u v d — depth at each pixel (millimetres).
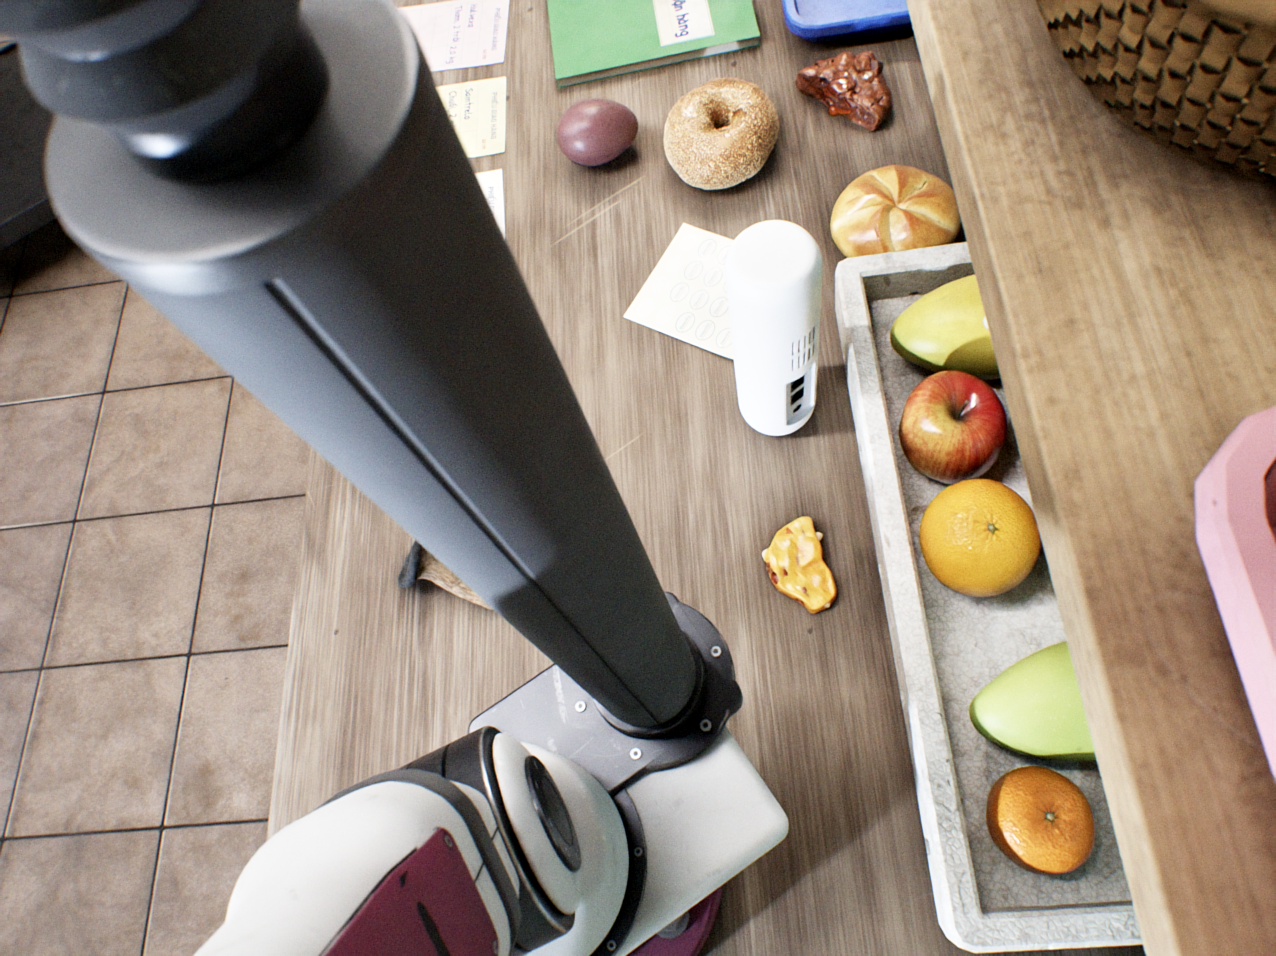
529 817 321
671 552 695
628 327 785
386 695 681
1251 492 192
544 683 470
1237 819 203
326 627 711
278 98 107
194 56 95
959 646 618
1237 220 264
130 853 1511
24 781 1590
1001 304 266
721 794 442
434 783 282
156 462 1827
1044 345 257
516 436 170
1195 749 210
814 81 846
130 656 1659
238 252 106
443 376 143
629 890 429
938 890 549
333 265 113
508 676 674
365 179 108
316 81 112
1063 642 568
